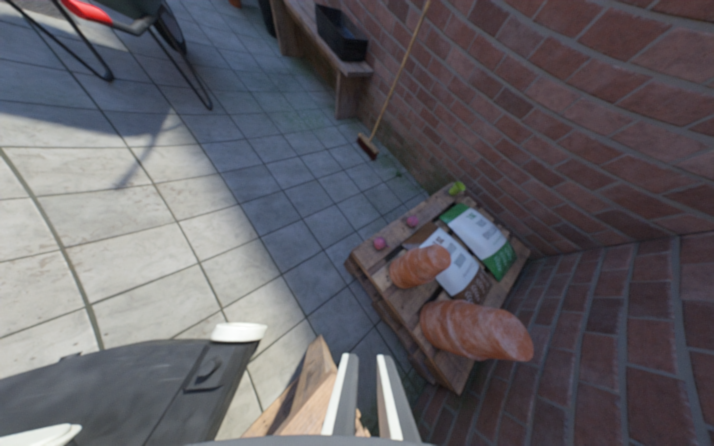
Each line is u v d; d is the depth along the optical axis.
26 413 0.570
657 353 0.598
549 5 0.872
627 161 0.886
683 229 0.897
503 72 1.009
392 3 1.286
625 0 0.785
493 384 0.733
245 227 1.066
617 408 0.543
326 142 1.646
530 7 0.902
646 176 0.879
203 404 0.598
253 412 0.742
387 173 1.680
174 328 0.795
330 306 0.984
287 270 1.015
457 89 1.176
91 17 0.772
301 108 1.779
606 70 0.836
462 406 0.740
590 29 0.832
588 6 0.823
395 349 0.974
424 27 1.192
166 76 1.453
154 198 1.019
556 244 1.168
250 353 0.733
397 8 1.272
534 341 0.779
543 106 0.962
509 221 1.289
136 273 0.853
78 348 0.736
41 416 0.570
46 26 1.351
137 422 0.582
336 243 1.180
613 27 0.806
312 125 1.705
